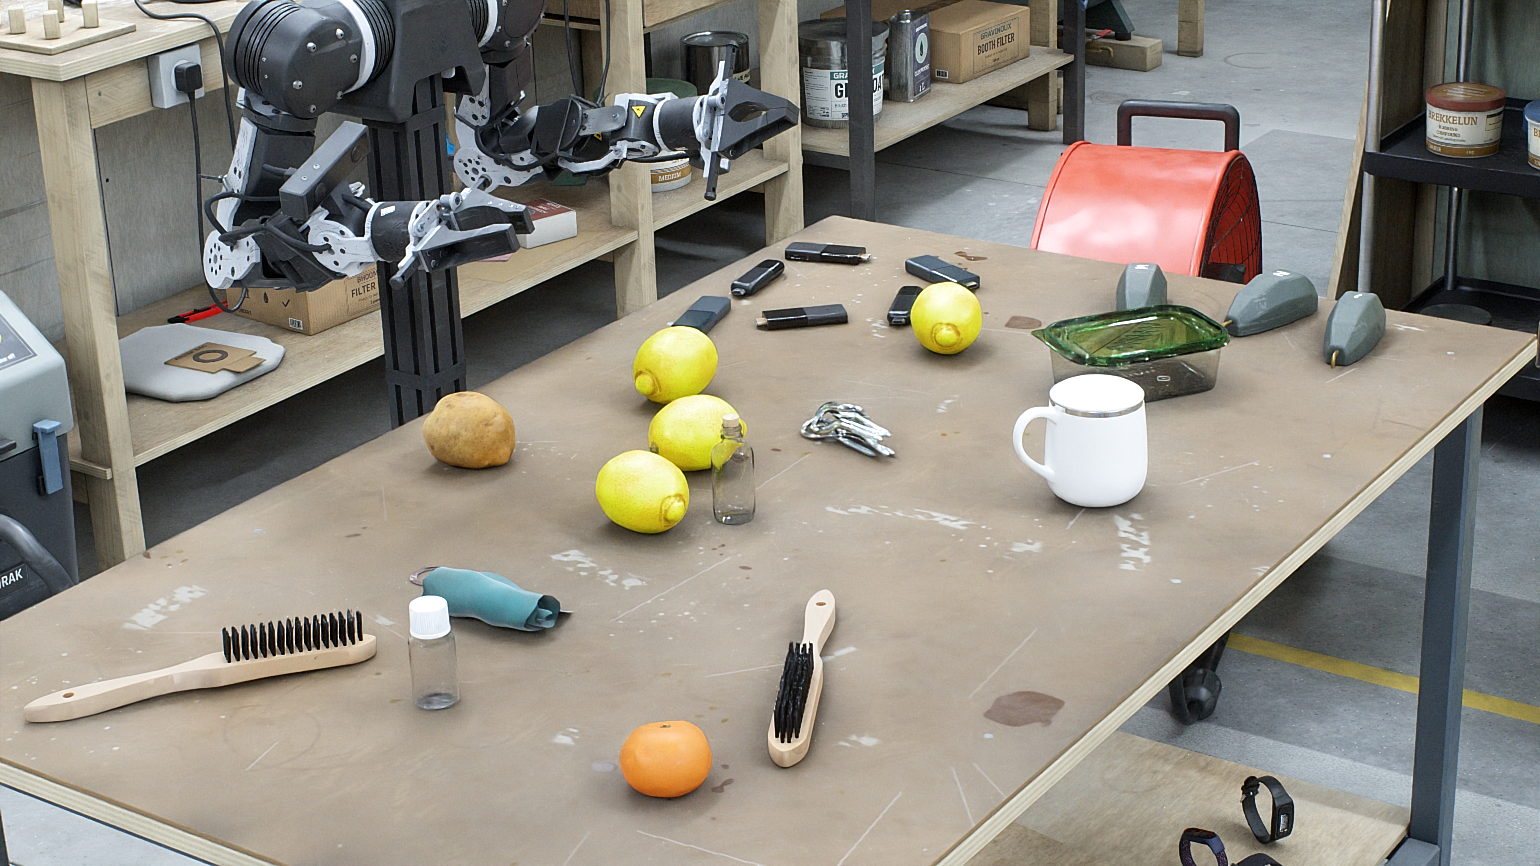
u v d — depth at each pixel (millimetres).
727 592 2328
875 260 3162
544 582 2359
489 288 4901
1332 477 2516
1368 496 2507
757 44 6386
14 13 4001
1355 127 6532
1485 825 3461
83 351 4103
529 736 2096
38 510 3882
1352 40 7340
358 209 2536
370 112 2725
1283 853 3013
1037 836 3043
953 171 6294
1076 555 2374
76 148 3973
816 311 2961
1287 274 2916
